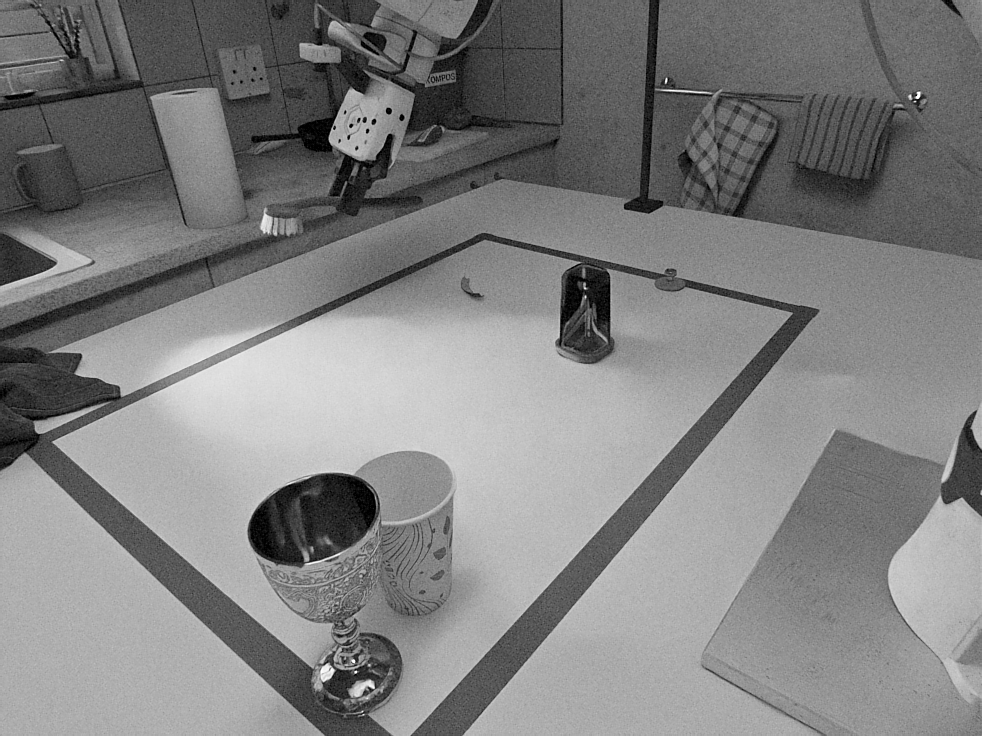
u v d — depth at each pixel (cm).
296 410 74.5
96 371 85.0
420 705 42.9
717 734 40.1
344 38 74.4
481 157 158.9
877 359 77.6
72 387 79.0
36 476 66.1
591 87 169.1
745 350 81.1
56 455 69.1
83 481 65.0
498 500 59.9
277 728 41.9
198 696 44.1
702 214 127.7
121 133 147.8
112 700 44.0
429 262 112.5
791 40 134.7
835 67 131.6
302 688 44.3
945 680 40.4
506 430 69.2
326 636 47.9
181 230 115.8
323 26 173.3
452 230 126.7
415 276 107.4
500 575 52.2
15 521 60.3
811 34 131.9
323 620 37.7
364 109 80.3
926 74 122.2
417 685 44.2
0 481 65.7
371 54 75.7
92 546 57.0
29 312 93.0
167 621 49.7
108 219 124.9
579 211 133.0
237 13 160.1
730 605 46.7
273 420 73.0
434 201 153.6
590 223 126.2
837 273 100.1
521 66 178.8
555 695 43.0
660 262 107.3
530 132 174.8
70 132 139.7
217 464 66.5
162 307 110.4
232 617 49.7
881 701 39.6
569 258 110.7
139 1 142.4
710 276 101.4
